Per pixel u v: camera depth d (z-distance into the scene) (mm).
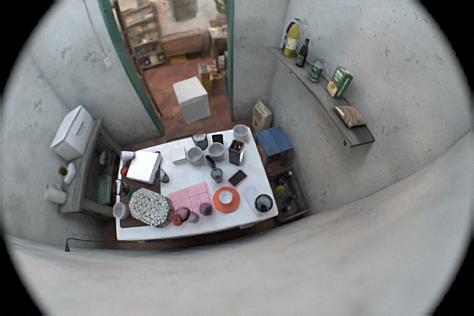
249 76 1435
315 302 67
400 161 392
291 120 1393
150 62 2959
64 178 768
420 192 124
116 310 62
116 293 103
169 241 1323
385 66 324
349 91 614
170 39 2398
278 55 866
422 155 264
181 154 764
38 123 425
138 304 89
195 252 659
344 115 542
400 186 290
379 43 286
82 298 52
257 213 671
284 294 99
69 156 812
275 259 239
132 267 296
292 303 78
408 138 329
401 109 330
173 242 1322
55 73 434
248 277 176
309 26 654
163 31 2389
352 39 420
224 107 2215
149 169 714
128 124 1522
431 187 96
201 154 734
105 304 64
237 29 916
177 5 1742
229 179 745
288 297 91
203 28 2664
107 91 1008
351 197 771
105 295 85
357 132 537
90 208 855
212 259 391
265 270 191
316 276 111
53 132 657
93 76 779
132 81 1054
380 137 494
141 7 1456
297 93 1152
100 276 155
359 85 528
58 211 613
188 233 629
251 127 2032
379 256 77
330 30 519
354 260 101
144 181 683
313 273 122
